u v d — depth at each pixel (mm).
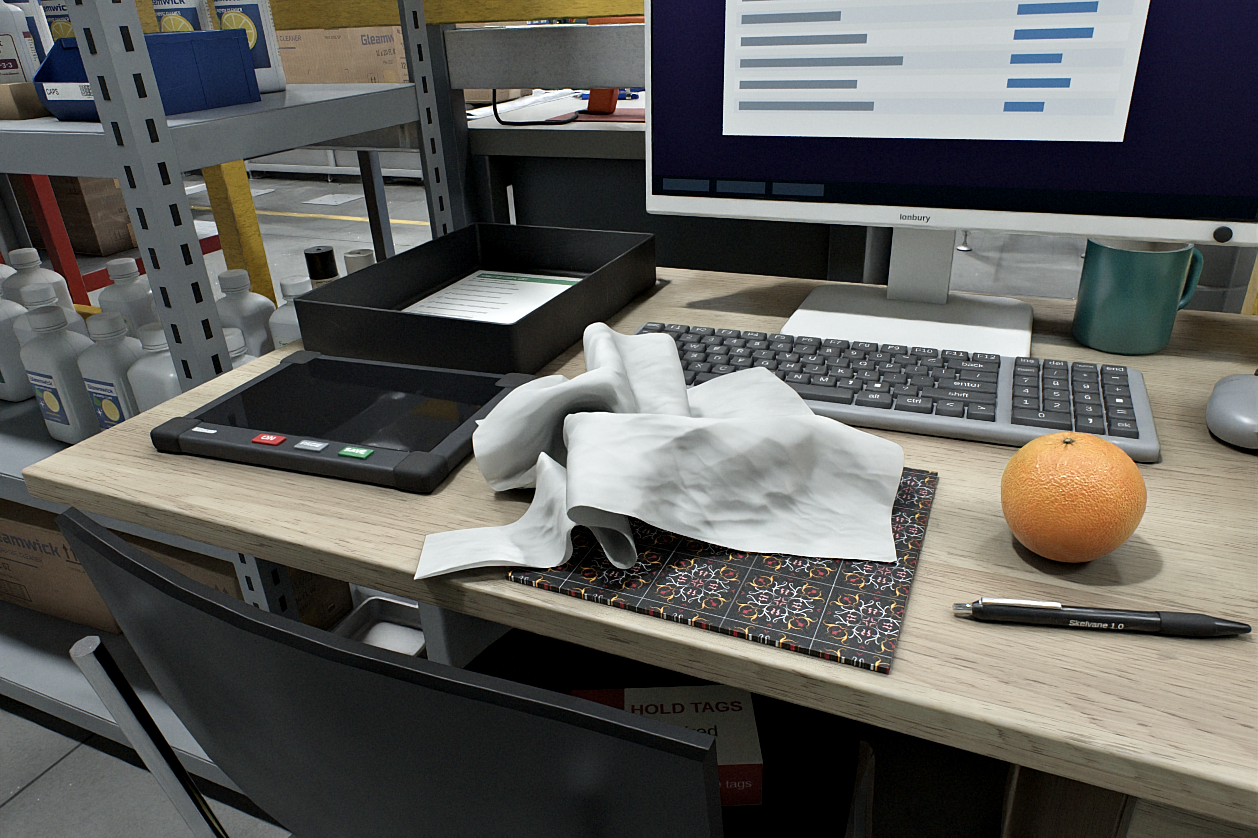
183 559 1332
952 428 650
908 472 605
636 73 1165
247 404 727
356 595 1567
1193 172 692
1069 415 637
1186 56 667
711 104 828
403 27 1111
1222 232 695
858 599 482
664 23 819
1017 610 459
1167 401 696
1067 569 504
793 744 765
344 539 567
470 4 1128
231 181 1438
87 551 448
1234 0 644
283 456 647
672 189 875
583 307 872
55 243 1823
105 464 678
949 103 745
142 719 496
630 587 500
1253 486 576
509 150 1333
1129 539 529
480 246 1125
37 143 824
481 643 1213
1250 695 411
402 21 1108
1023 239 3883
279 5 1248
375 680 343
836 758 749
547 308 804
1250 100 661
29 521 1453
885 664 435
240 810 1274
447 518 584
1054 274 3406
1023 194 747
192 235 833
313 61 1819
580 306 865
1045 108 718
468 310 967
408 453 636
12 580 1546
